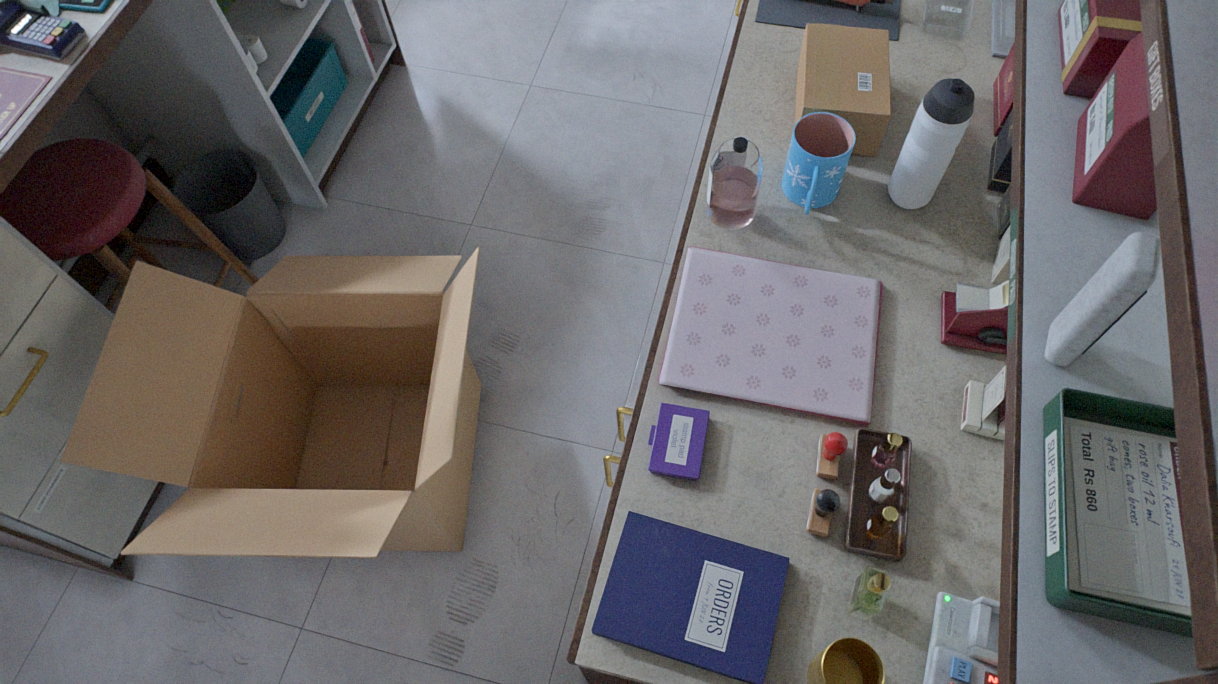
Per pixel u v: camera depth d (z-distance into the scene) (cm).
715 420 113.2
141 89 214.7
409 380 213.6
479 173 251.6
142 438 153.0
